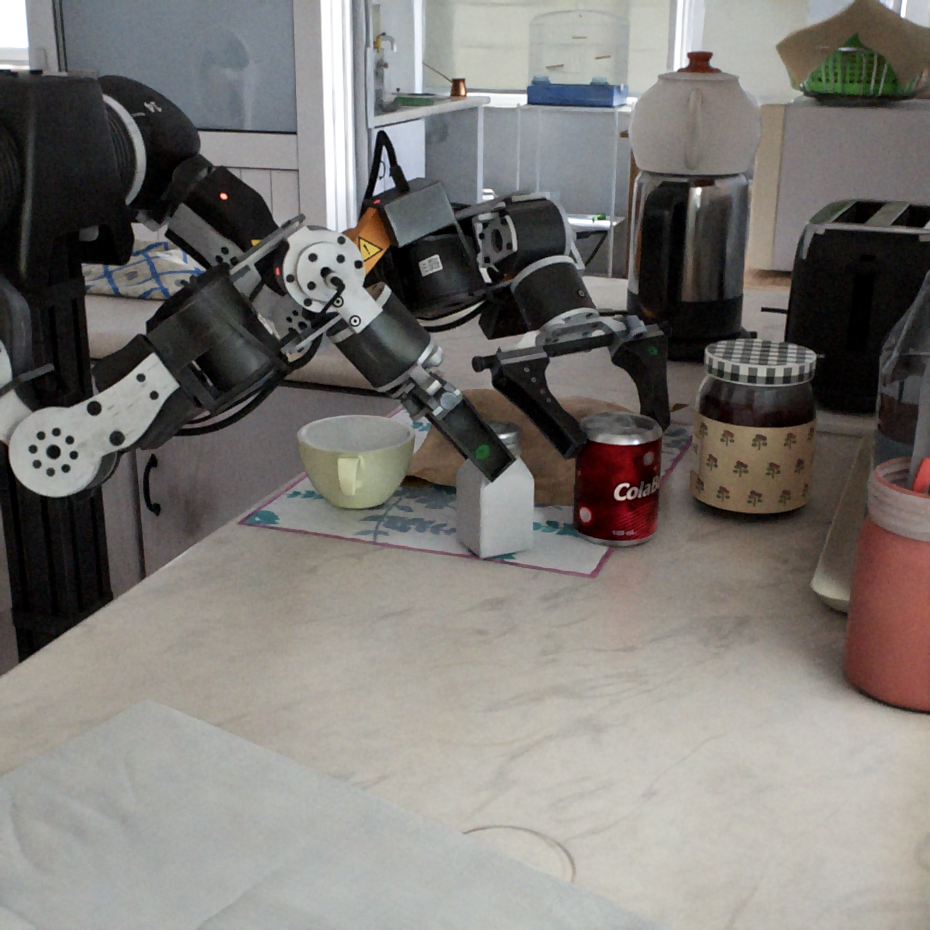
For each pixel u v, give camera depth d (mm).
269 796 697
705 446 1072
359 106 4110
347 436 1135
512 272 1081
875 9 2040
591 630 885
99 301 1834
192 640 868
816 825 677
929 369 775
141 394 882
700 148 1470
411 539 1030
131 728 761
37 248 991
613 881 633
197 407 906
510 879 632
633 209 1561
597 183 6557
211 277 894
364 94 4092
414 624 892
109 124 1084
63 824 672
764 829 674
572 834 668
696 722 773
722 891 626
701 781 715
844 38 2016
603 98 6055
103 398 880
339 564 986
